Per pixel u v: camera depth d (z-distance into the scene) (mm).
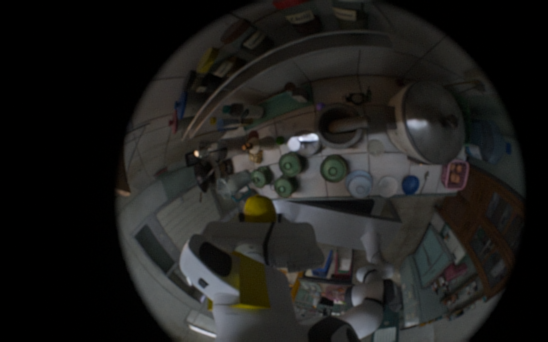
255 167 591
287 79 287
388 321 1956
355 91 327
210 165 761
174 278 688
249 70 106
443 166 344
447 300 507
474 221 417
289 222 213
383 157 432
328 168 434
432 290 886
